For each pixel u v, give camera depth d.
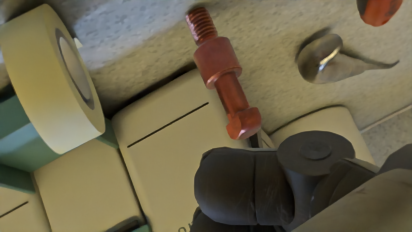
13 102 0.318
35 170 0.406
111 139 0.382
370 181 0.148
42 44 0.256
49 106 0.257
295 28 0.419
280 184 0.213
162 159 0.383
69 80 0.260
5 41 0.261
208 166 0.221
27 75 0.255
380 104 0.683
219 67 0.324
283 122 0.592
